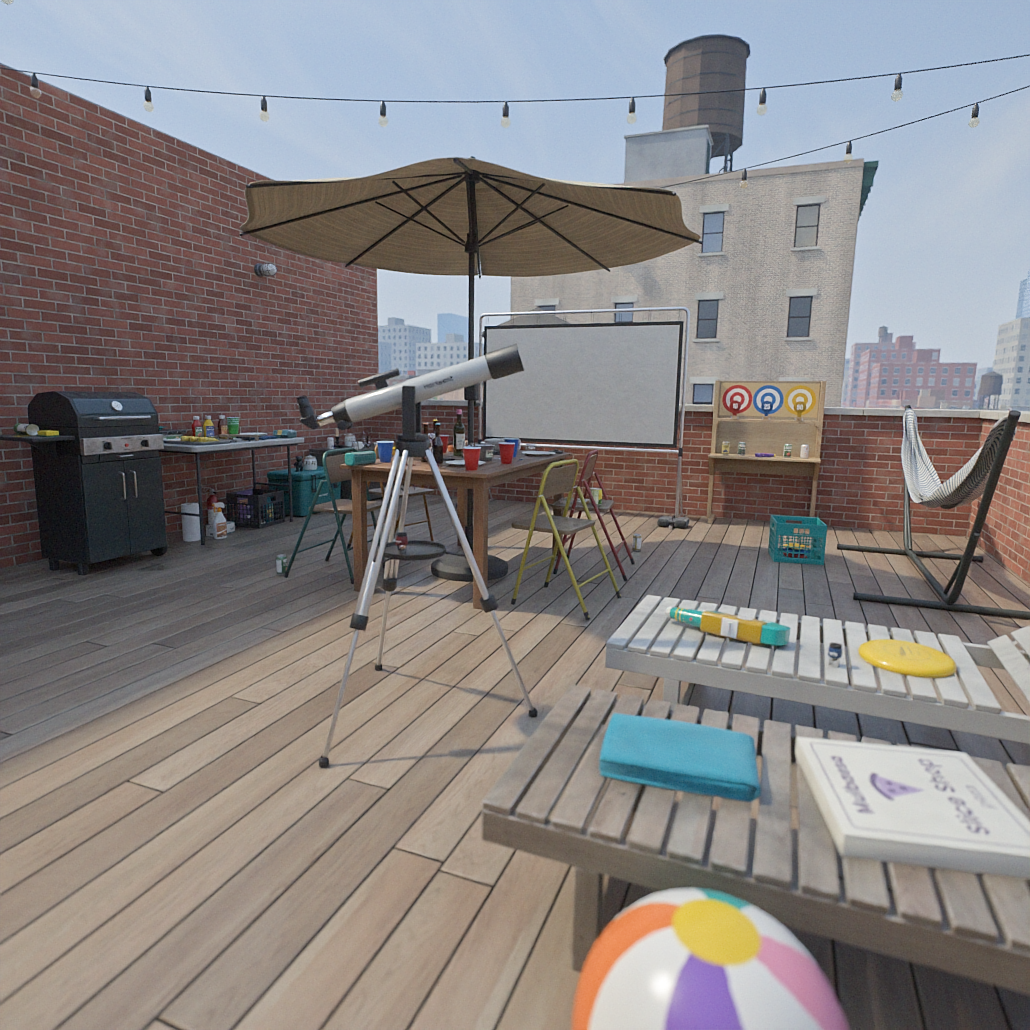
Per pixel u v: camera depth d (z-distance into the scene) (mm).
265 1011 1264
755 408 6251
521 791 1426
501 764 2119
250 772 2053
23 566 4367
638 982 925
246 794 1941
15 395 4300
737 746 1515
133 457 4347
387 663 2895
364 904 1532
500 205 4343
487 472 3517
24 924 1459
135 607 3584
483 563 3593
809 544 5042
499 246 4877
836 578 4386
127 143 4876
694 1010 873
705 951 928
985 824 1262
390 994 1304
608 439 6384
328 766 2093
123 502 4309
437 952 1403
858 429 5987
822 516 6200
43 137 4338
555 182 2976
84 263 4650
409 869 1647
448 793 1961
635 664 2260
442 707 2498
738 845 1261
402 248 4847
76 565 4416
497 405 6757
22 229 4263
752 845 1754
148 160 5042
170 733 2278
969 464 3439
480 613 3574
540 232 4629
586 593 3973
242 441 5388
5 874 1608
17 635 3153
